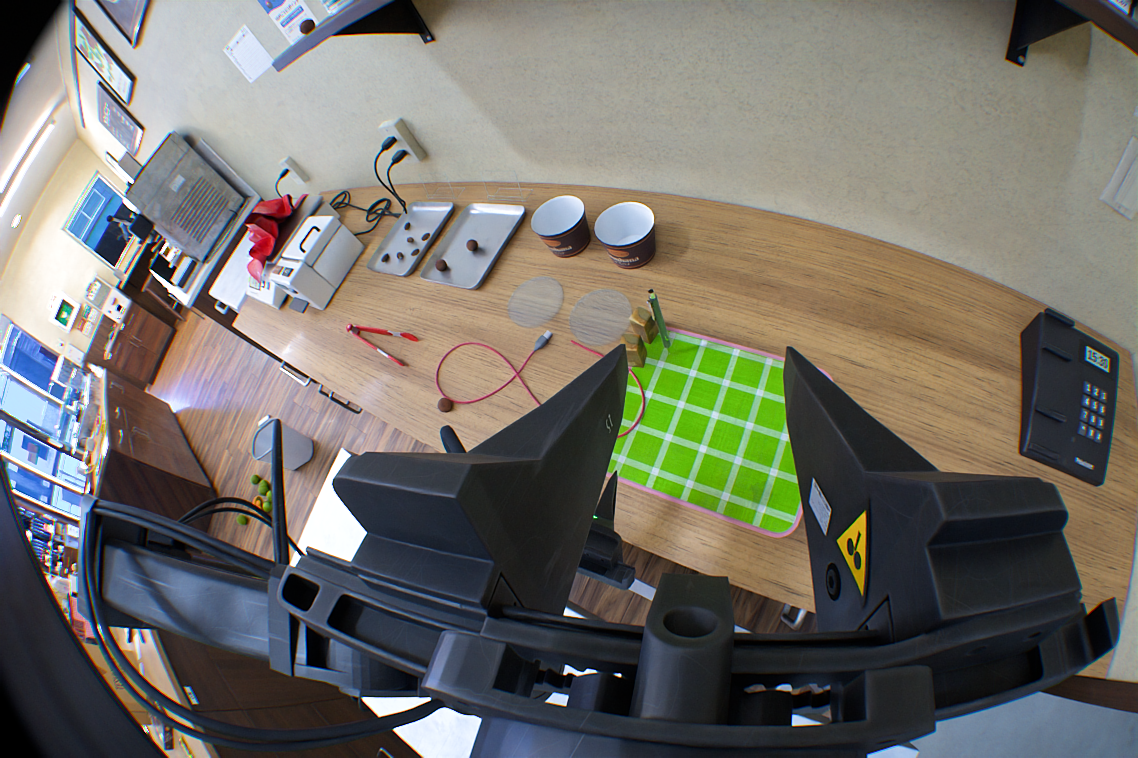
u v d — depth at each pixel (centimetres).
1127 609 21.7
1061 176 26.4
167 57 56.0
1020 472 37.9
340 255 86.7
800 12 31.5
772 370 53.4
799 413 10.1
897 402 47.2
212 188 124.8
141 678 9.4
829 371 51.5
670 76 48.3
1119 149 16.1
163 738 46.2
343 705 104.5
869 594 6.0
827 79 38.1
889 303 52.2
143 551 16.6
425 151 84.1
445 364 69.3
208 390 255.1
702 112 52.0
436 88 63.9
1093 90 14.1
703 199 68.2
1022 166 30.2
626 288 65.0
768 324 56.4
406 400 68.9
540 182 82.1
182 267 133.2
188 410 259.7
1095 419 31.5
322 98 72.9
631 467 53.8
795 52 36.9
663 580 5.8
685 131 56.7
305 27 32.9
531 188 81.6
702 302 60.5
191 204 118.1
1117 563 25.6
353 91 69.0
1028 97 22.3
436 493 5.6
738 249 62.4
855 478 6.9
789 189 57.9
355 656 19.3
